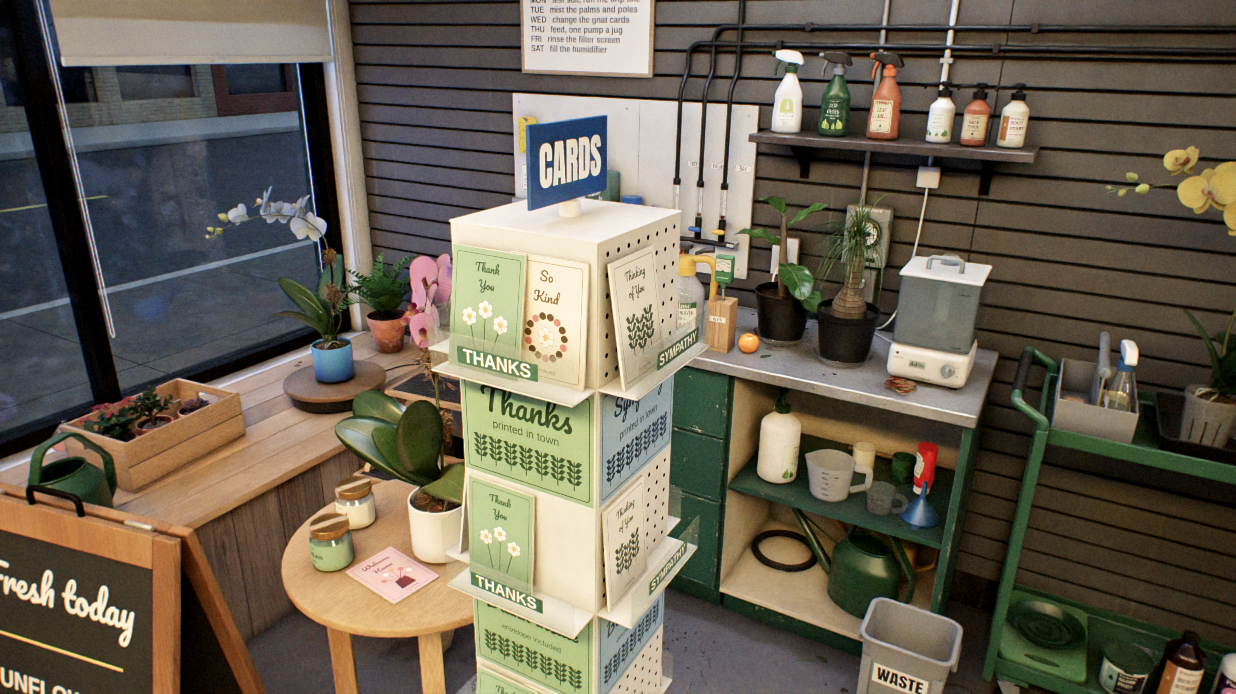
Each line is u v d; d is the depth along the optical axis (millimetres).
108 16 2435
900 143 2174
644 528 1139
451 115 3119
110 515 1443
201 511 2228
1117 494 2329
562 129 975
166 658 1398
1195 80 1956
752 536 2783
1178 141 2009
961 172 2279
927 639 2128
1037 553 2496
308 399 2769
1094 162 2111
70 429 2337
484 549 1130
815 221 2530
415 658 2401
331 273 2795
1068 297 2238
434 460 1581
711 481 2425
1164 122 2011
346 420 1613
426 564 1627
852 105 2369
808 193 2514
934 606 2204
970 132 2108
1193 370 2141
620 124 2747
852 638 2425
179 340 4875
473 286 986
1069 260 2209
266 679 2314
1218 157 1979
